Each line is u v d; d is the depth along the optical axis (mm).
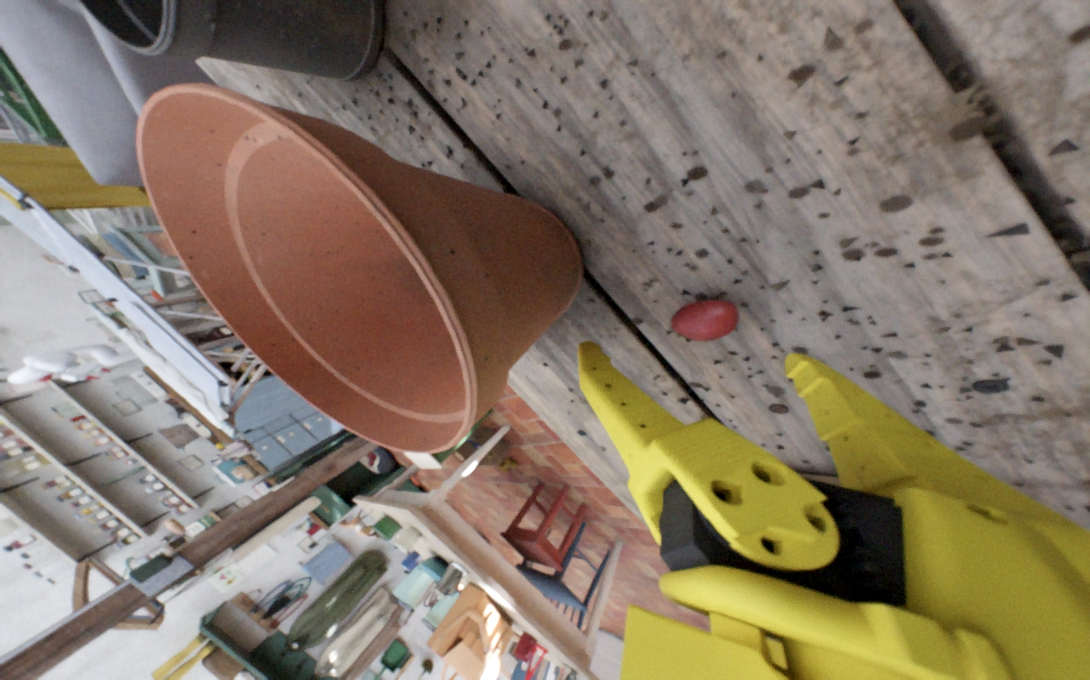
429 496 1428
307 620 2606
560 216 145
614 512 1872
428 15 126
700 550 53
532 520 2552
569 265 128
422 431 112
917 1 76
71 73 789
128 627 1069
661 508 85
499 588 1353
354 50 134
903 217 94
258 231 111
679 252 128
